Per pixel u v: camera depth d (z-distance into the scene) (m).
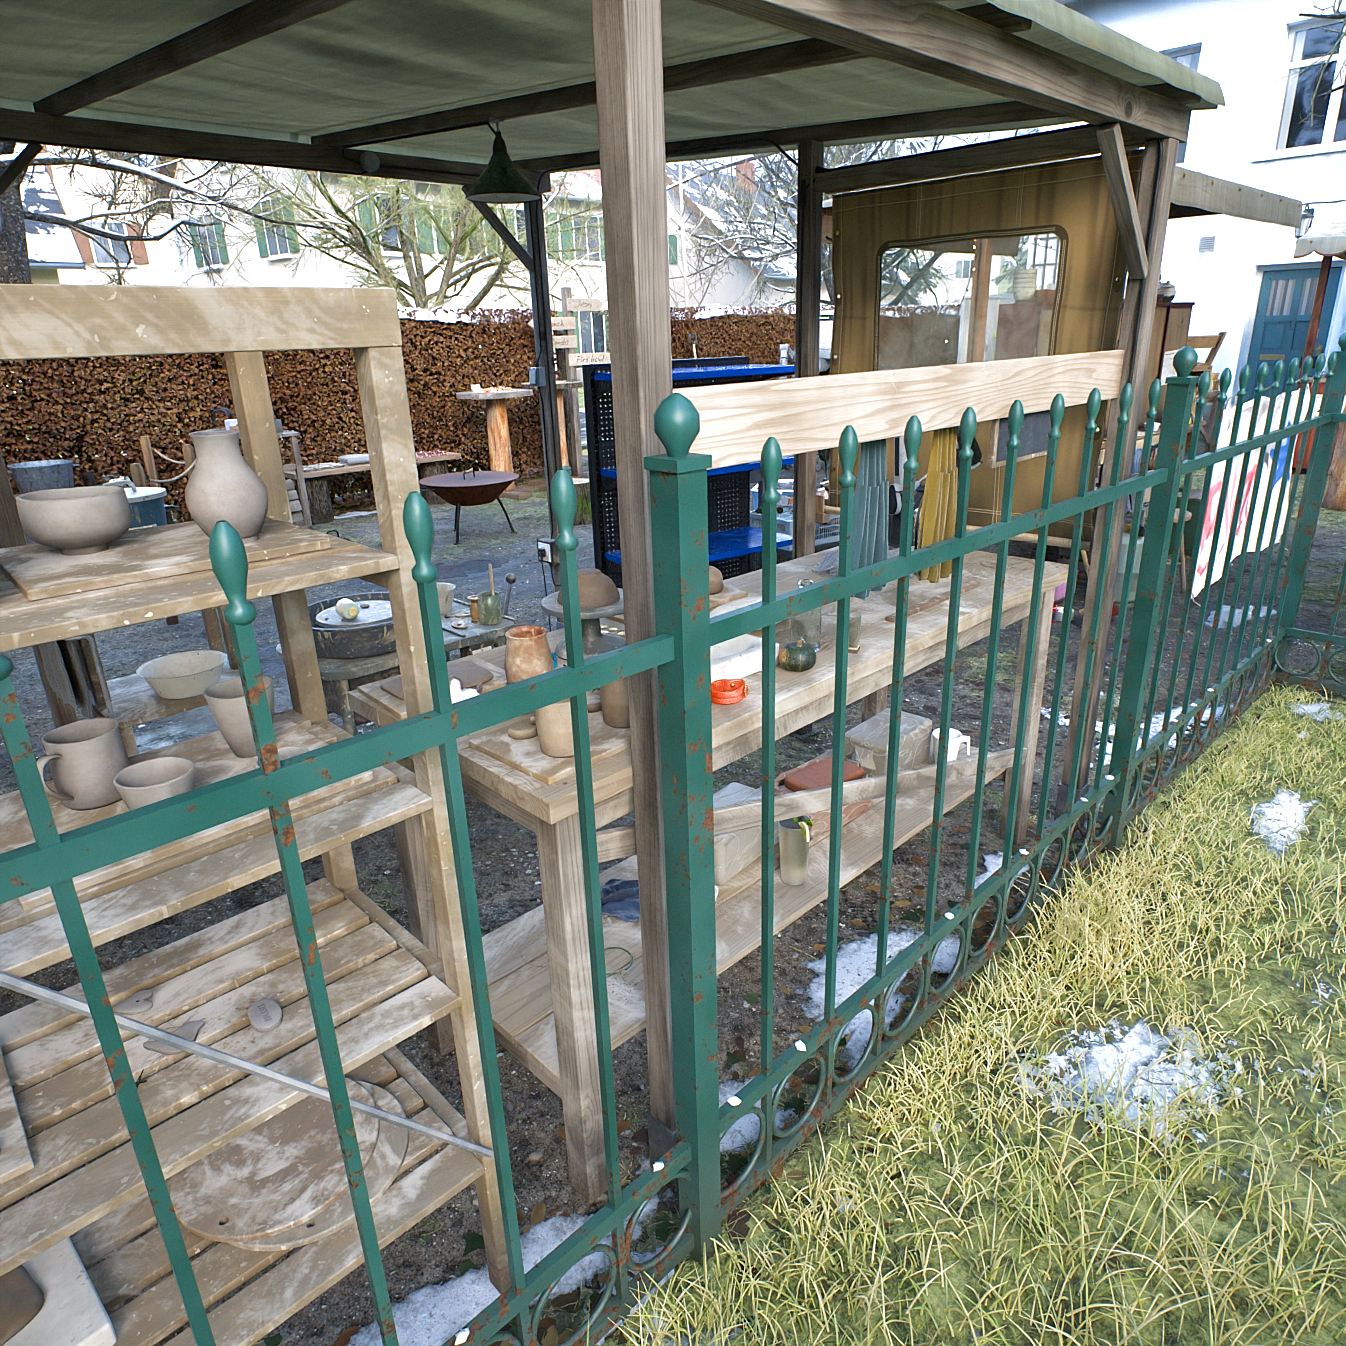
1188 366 2.222
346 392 8.758
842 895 2.527
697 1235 1.514
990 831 2.823
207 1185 1.342
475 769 1.447
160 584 0.969
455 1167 1.387
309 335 0.929
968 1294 1.473
